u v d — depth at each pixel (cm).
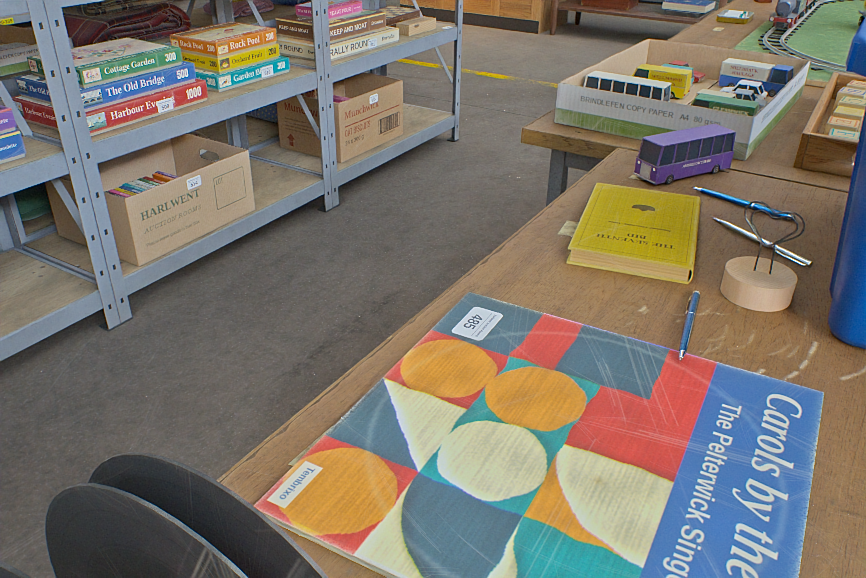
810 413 56.0
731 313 69.3
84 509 27.1
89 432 159.7
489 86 407.6
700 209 90.0
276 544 24.5
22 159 165.0
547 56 471.9
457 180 287.9
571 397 57.3
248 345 189.0
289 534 46.0
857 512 48.2
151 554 25.6
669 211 84.7
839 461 52.3
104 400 169.1
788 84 116.9
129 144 183.3
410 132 300.1
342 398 57.6
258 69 223.8
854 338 63.6
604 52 484.2
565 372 60.1
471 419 54.9
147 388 173.2
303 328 196.1
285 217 256.1
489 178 290.2
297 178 255.5
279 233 245.2
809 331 66.8
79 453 154.1
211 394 171.6
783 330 66.9
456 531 45.7
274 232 245.8
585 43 507.2
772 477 50.1
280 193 244.0
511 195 275.8
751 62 134.1
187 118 196.5
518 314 67.6
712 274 75.8
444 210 263.2
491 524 46.2
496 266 76.6
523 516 46.8
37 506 141.5
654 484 49.4
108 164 222.1
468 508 47.4
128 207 190.8
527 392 57.7
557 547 44.8
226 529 25.9
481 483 49.3
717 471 50.6
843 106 115.5
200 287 213.9
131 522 25.3
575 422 54.7
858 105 114.3
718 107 112.7
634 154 106.5
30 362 181.3
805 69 128.8
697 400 57.2
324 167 252.2
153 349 186.8
